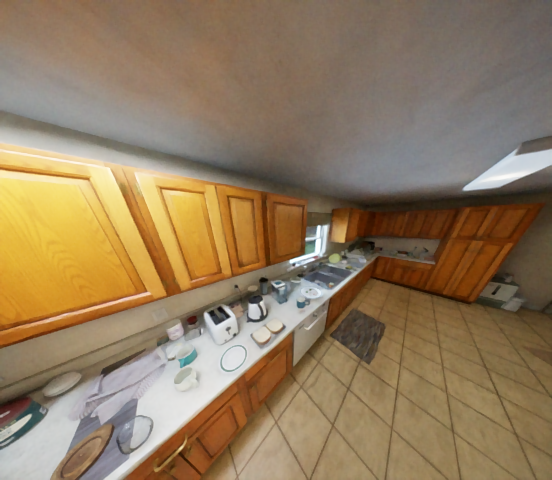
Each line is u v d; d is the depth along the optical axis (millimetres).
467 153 714
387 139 584
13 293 359
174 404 547
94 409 534
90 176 392
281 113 438
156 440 457
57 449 441
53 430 481
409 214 2605
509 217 1710
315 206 1770
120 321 745
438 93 374
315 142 602
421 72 320
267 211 883
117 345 750
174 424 492
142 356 742
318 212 1744
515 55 288
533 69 316
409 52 282
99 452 425
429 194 1854
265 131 526
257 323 977
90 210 407
